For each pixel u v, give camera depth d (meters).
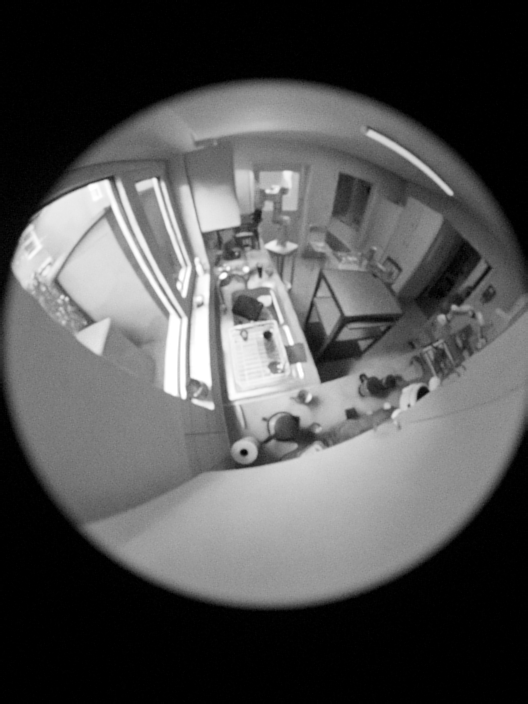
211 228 1.009
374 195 1.809
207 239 1.309
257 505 0.139
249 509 0.129
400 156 0.425
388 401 0.894
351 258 1.920
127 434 0.181
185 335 0.879
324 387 0.964
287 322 1.196
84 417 0.105
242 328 1.359
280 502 0.140
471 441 0.053
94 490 0.056
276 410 0.901
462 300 3.120
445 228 0.952
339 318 1.126
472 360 0.336
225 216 0.950
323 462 0.267
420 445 0.135
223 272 1.254
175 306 0.826
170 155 0.328
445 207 0.901
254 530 0.082
